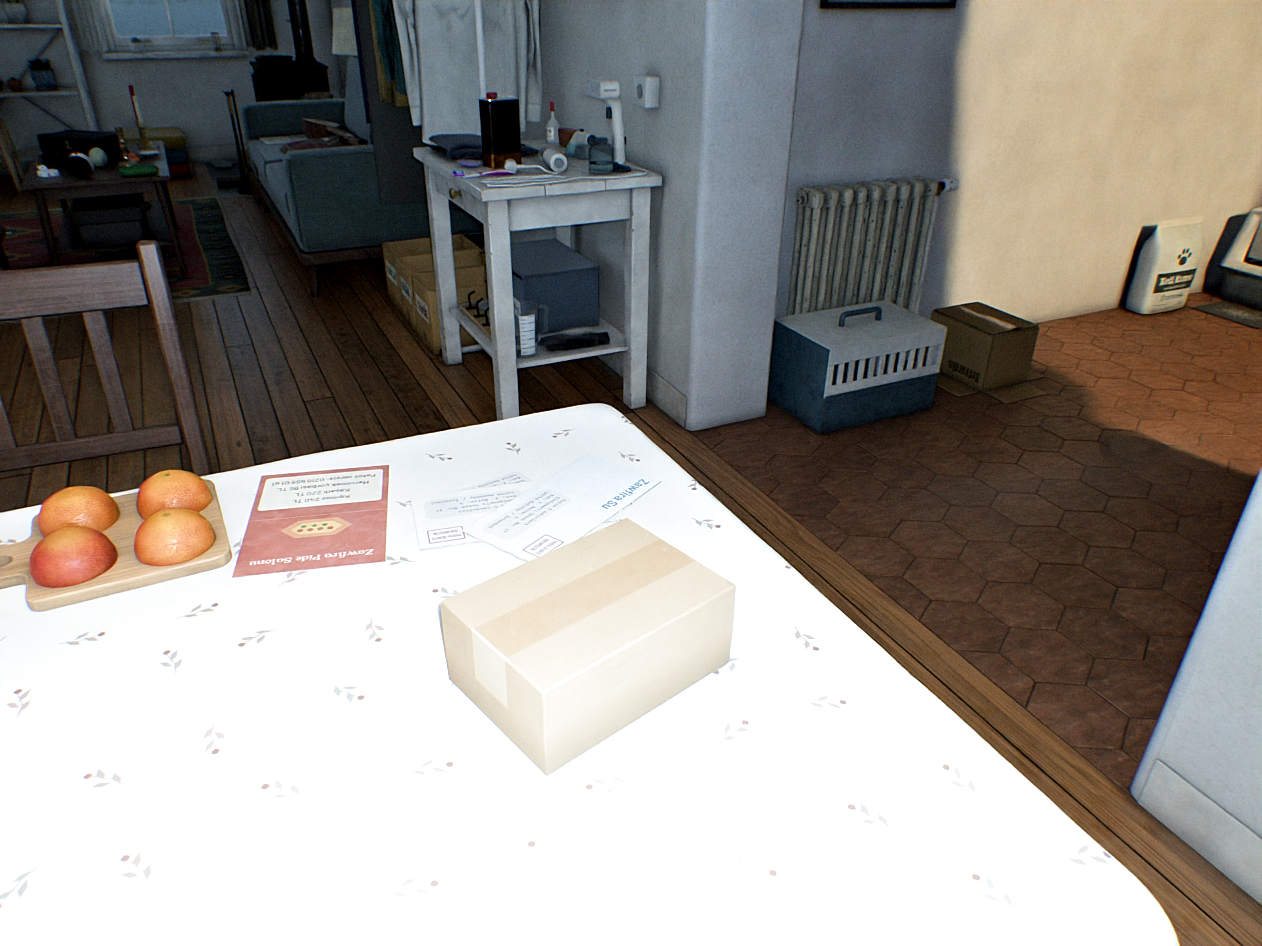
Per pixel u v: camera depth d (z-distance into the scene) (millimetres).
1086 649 1959
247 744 696
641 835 628
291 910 574
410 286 3534
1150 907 581
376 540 946
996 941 562
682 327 2765
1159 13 3345
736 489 2549
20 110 6134
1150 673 1893
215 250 4628
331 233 3878
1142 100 3509
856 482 2593
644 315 2865
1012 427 2925
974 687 1848
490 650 676
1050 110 3320
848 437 2846
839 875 602
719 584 746
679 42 2442
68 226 4387
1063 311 3866
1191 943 1362
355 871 599
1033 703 1810
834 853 618
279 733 707
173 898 580
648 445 1146
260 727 712
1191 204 3927
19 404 2984
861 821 641
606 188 2587
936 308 3516
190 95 6530
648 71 2626
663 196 2701
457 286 3571
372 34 3350
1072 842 626
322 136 4625
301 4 5899
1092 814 1574
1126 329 3761
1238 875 1444
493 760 686
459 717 725
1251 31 3608
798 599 868
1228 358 3487
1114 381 3273
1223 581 1371
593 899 584
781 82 2456
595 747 699
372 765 679
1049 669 1900
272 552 923
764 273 2718
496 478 1065
